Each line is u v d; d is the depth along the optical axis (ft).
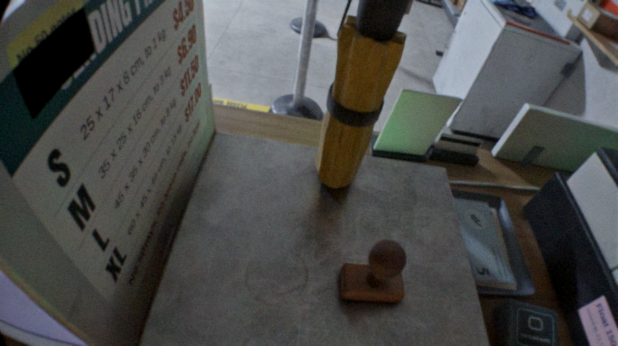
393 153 1.997
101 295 0.807
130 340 1.007
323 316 0.985
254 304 0.959
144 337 0.824
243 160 1.304
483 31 6.342
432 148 2.034
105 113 0.733
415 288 1.118
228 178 1.230
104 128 0.738
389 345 0.973
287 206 1.212
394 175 1.450
